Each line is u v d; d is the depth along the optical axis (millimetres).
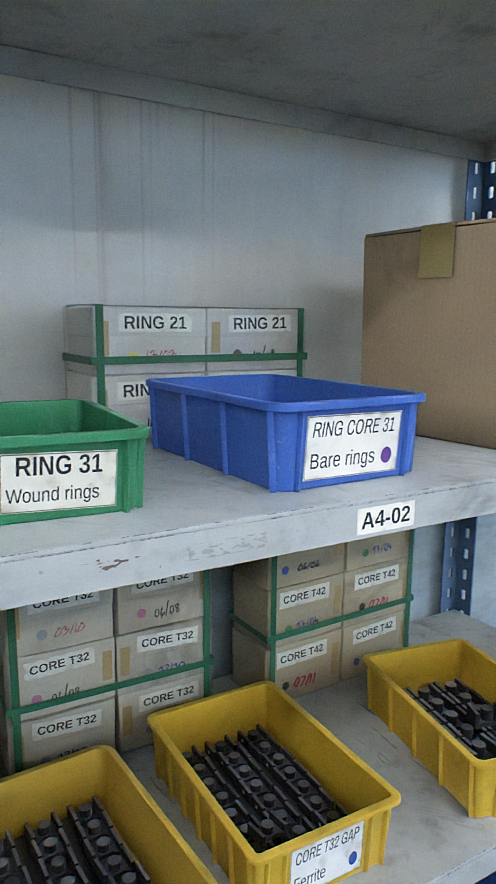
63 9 666
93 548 433
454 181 1162
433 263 791
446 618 1258
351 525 542
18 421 636
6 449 453
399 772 828
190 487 574
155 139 886
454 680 1001
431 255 792
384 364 871
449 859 695
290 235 1013
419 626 1224
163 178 899
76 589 432
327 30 708
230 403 587
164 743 758
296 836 688
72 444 472
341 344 1093
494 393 748
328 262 1055
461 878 694
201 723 842
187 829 732
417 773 826
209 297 961
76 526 464
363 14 670
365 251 876
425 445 779
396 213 1108
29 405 639
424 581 1280
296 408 538
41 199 826
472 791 747
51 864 646
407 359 840
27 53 768
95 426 613
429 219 1146
